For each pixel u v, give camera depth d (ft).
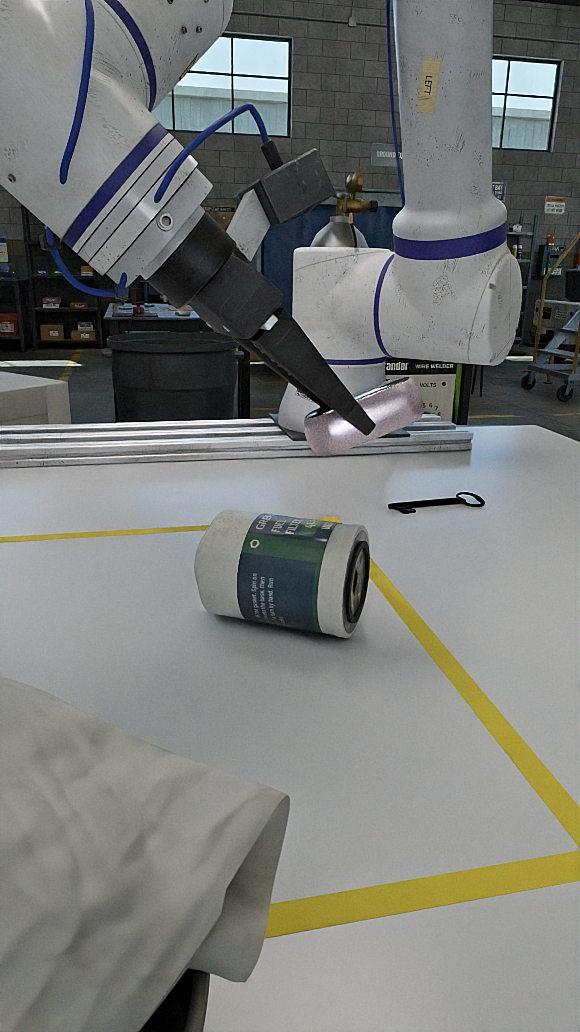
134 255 1.507
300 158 1.560
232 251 1.608
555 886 1.177
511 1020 0.966
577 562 2.489
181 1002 0.922
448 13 2.696
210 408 10.637
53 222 1.500
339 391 1.747
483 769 1.450
